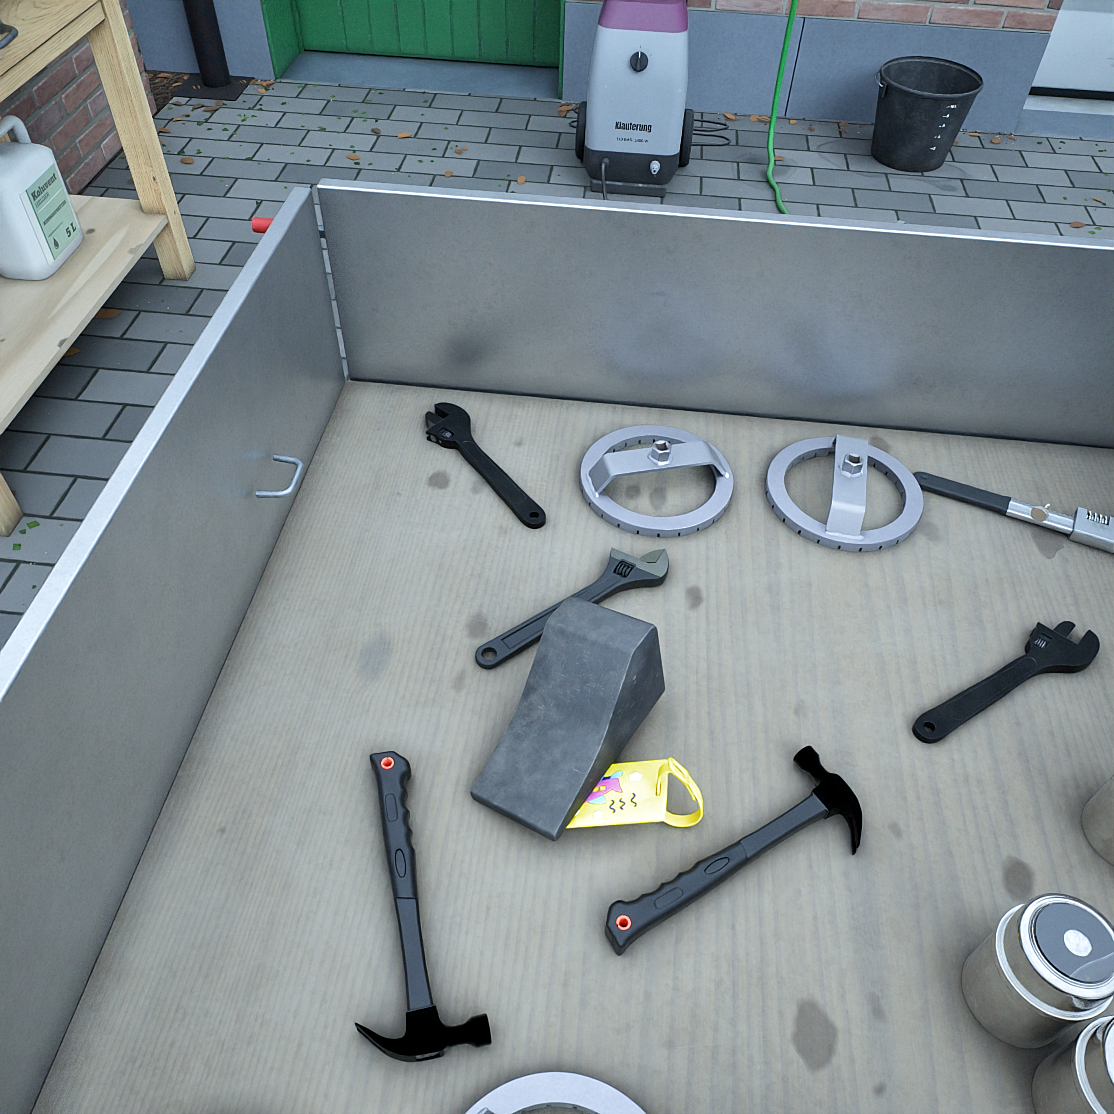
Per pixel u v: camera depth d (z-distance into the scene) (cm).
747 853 83.5
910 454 123.2
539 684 89.8
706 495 117.0
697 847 85.7
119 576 75.4
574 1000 76.6
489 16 324.3
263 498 104.6
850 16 289.6
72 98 257.8
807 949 79.8
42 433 196.6
